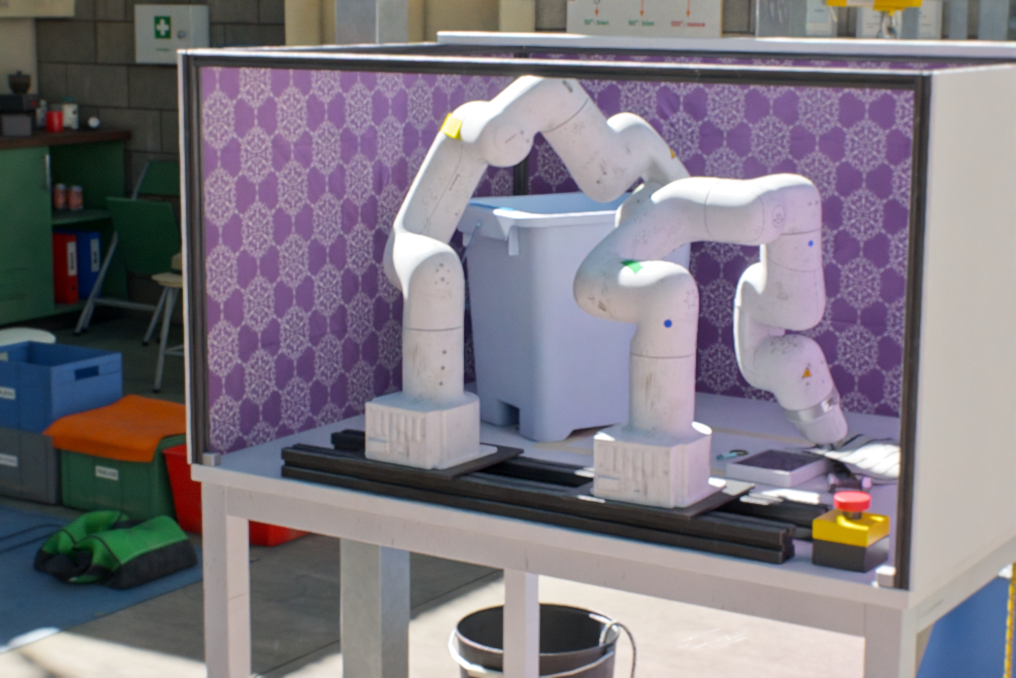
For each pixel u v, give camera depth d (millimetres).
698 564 2303
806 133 3067
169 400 7442
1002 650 3581
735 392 3202
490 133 2515
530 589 3436
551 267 2810
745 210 2452
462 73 2383
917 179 2090
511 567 2464
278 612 4909
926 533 2172
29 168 8616
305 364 2920
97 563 5096
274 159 2811
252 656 4583
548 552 2429
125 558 5086
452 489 2507
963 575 2343
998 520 2384
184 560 5245
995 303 2292
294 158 2849
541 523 2431
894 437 2916
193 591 5076
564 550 2416
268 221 2814
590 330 2865
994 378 2317
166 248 8798
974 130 2171
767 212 2451
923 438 2133
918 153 2084
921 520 2154
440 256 2521
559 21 7779
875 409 3072
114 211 8856
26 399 5895
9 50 9256
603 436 2369
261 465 2719
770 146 3104
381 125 3020
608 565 2384
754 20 7316
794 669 4518
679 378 2358
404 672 3885
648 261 2381
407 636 3881
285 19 8229
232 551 2734
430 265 2517
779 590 2261
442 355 2540
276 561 5348
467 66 2383
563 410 2868
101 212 9137
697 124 3169
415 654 4604
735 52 3097
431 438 2508
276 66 2539
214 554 2739
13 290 8610
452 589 5107
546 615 4028
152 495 5652
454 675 4464
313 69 2507
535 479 2568
